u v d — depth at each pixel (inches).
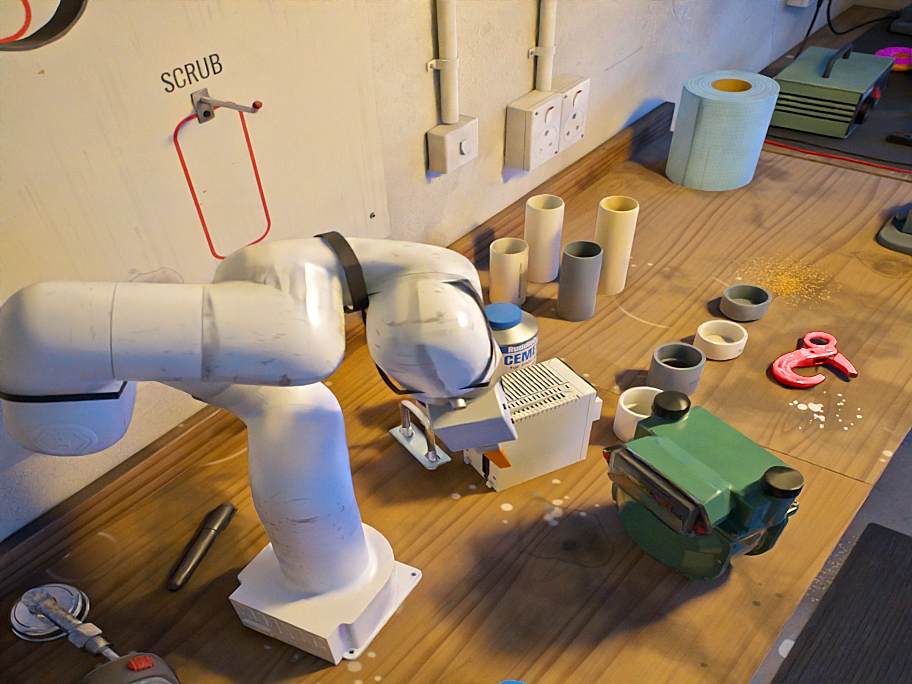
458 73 43.56
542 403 36.69
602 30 52.74
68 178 27.80
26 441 23.37
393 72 39.64
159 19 27.42
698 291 51.21
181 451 40.31
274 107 33.15
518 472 39.29
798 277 51.92
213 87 30.43
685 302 50.43
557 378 39.39
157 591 36.28
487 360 23.86
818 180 60.74
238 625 34.92
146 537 38.47
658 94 64.20
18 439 23.37
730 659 33.15
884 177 60.79
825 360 45.55
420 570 36.69
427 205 47.54
